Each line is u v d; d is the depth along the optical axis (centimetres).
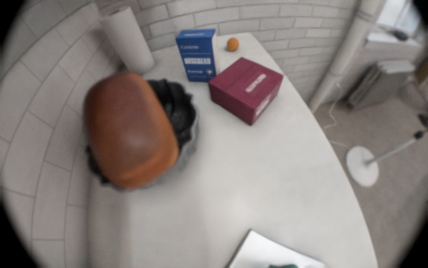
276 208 24.7
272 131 33.5
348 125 127.4
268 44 75.0
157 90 35.4
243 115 33.5
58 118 24.1
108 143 13.1
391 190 85.5
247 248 20.3
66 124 26.3
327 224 21.5
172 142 17.3
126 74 17.2
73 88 29.6
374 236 70.5
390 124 120.3
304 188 25.9
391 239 63.6
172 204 26.8
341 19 63.9
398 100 136.6
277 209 24.6
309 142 31.0
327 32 71.6
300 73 99.5
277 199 25.6
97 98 14.0
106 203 27.1
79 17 30.9
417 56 97.9
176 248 22.2
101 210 26.2
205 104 39.8
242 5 55.3
